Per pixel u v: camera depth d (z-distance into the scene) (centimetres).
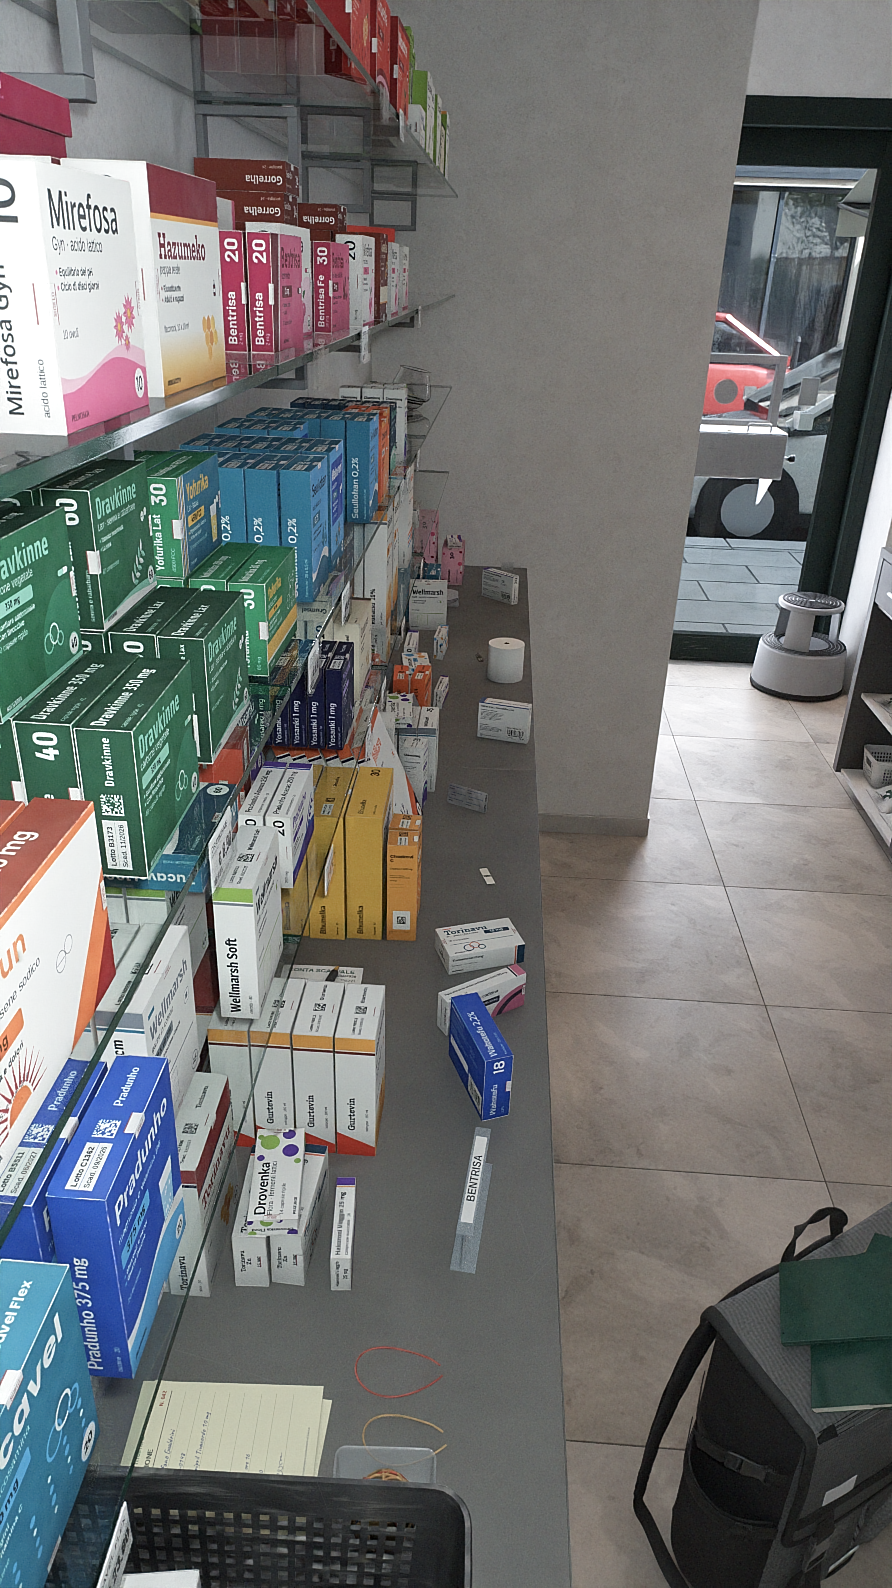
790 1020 271.2
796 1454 129.8
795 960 295.2
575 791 352.1
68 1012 42.3
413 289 285.4
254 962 78.8
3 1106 36.9
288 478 95.8
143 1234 55.1
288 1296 91.5
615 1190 219.2
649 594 319.7
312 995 105.0
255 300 76.8
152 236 48.3
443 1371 85.7
